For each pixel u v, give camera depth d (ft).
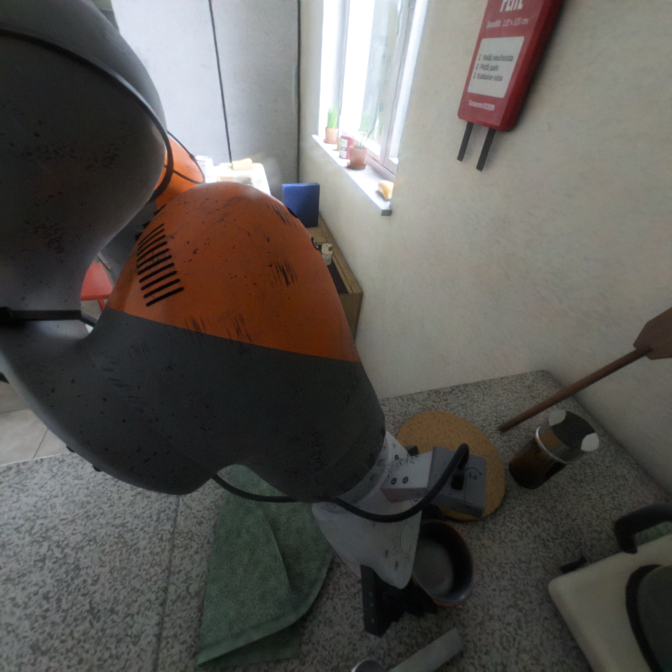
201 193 0.481
